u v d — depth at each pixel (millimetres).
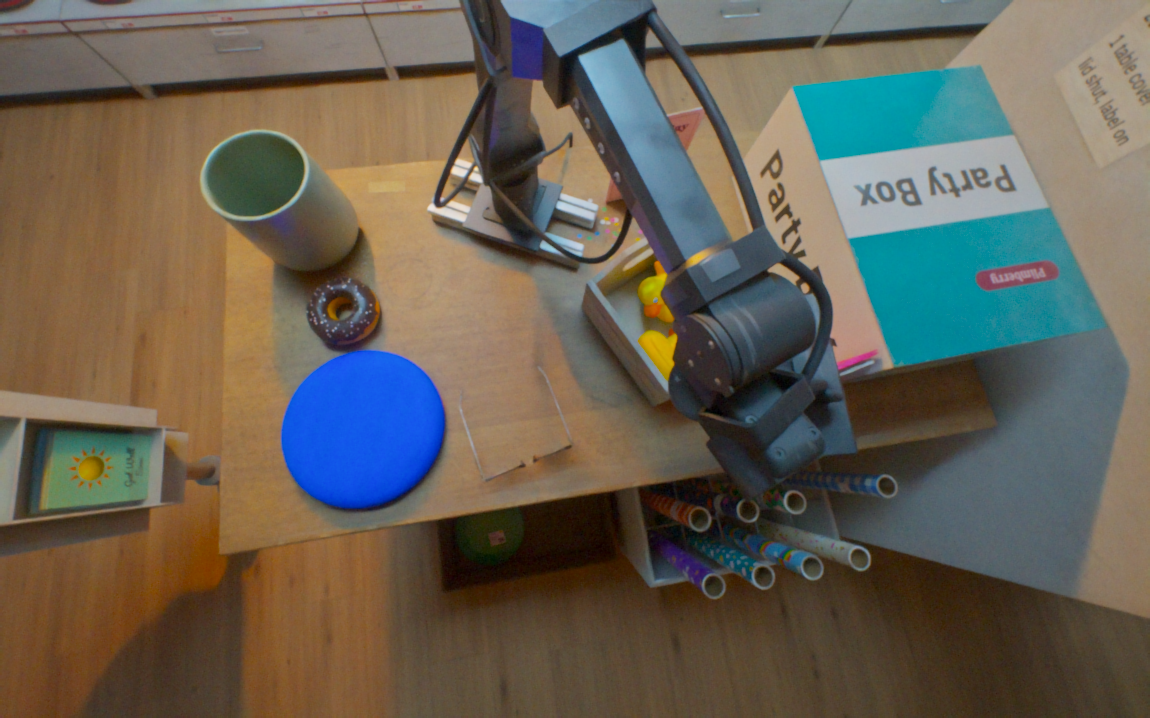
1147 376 521
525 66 272
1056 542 641
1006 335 504
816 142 553
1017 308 513
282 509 593
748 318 226
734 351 224
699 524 799
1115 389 552
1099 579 595
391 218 703
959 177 552
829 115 564
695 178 243
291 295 664
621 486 625
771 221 665
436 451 605
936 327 501
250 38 1560
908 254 522
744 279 227
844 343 556
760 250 229
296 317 656
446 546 1306
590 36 238
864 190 540
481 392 645
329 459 581
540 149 548
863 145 556
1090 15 528
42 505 672
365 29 1591
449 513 604
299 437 586
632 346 576
